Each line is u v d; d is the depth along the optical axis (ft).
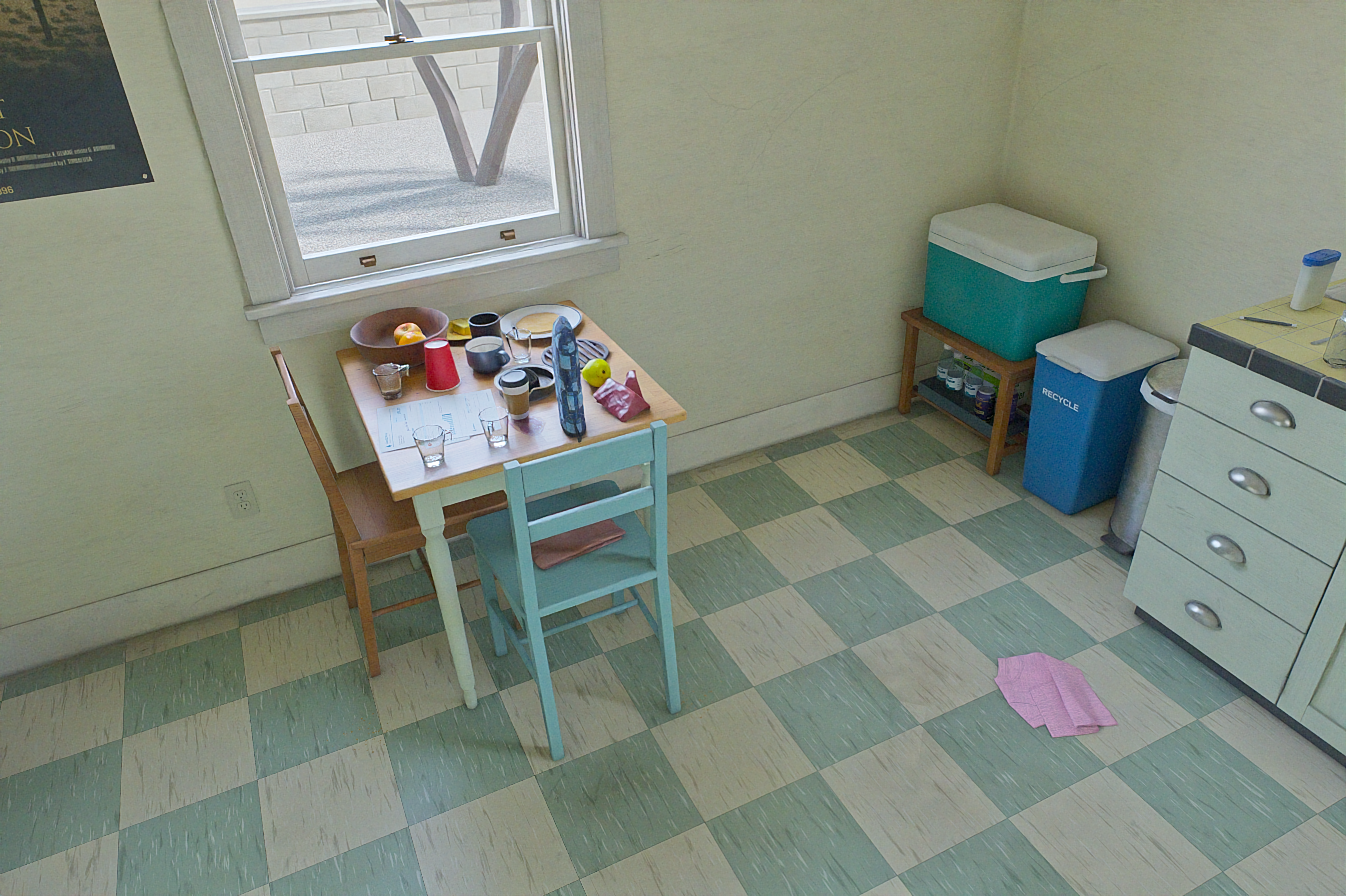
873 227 10.558
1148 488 8.874
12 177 6.831
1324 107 7.643
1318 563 6.545
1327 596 6.549
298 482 8.940
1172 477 7.489
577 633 8.671
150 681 8.378
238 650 8.673
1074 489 9.690
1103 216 9.899
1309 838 6.570
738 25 8.739
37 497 7.957
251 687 8.261
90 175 7.039
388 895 6.498
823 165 9.877
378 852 6.791
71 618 8.522
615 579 7.033
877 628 8.558
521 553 6.382
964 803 6.933
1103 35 9.325
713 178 9.374
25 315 7.285
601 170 8.744
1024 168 10.713
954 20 9.751
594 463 6.240
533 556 7.262
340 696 8.123
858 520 9.981
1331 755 7.138
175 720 7.968
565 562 7.234
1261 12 7.894
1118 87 9.327
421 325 8.369
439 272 8.438
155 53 6.866
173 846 6.908
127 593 8.683
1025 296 9.573
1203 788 6.956
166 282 7.617
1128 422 9.494
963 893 6.330
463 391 7.635
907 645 8.356
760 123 9.318
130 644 8.803
